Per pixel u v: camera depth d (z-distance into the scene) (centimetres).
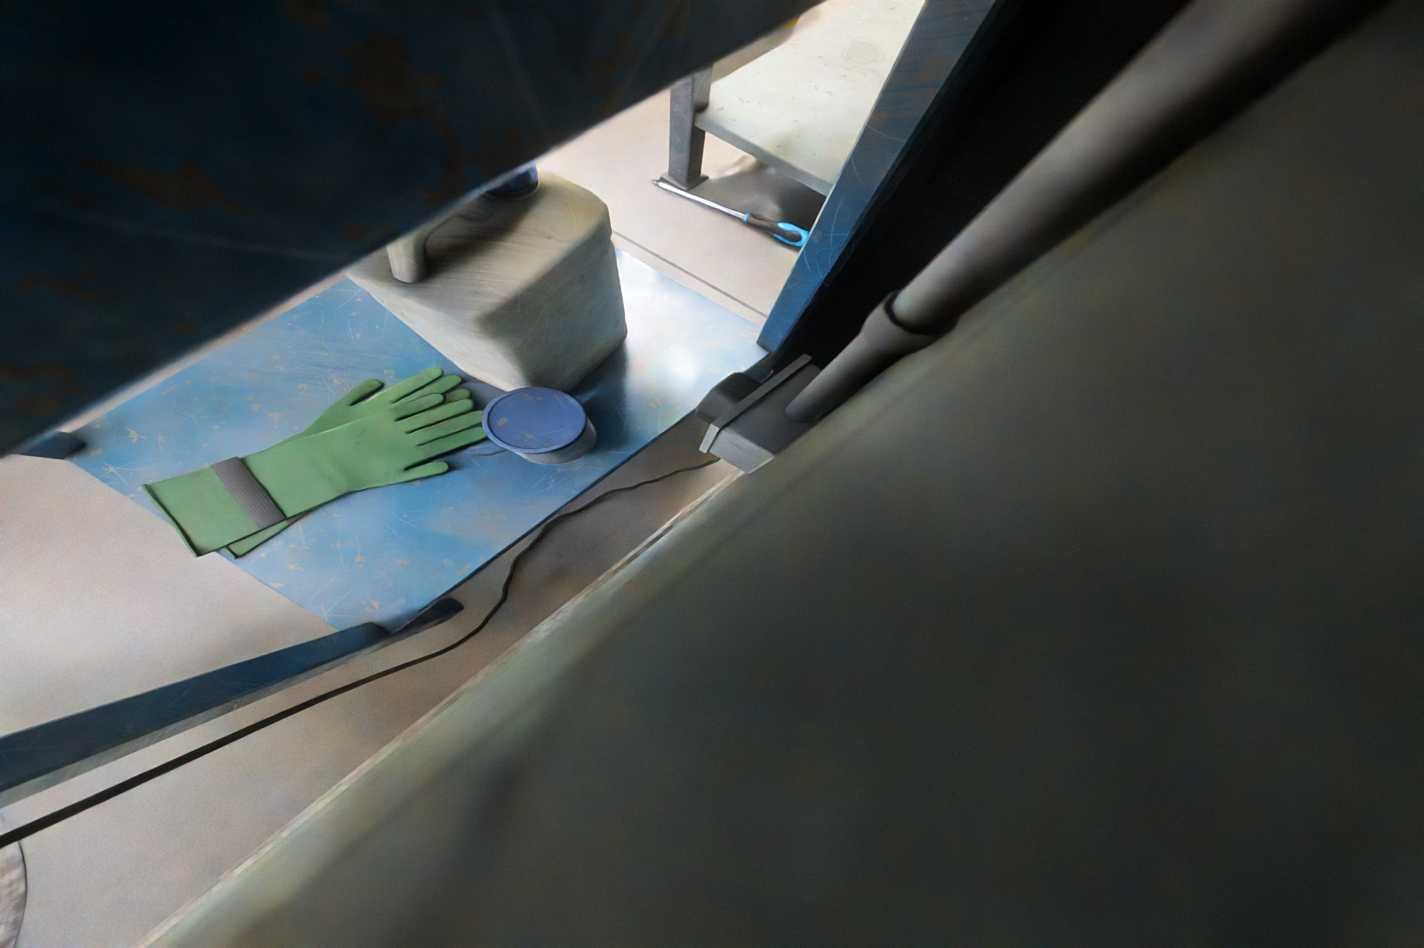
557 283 38.0
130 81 5.3
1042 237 10.0
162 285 7.2
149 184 6.1
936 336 14.8
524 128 9.0
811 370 28.2
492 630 68.6
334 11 5.9
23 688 62.6
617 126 90.3
